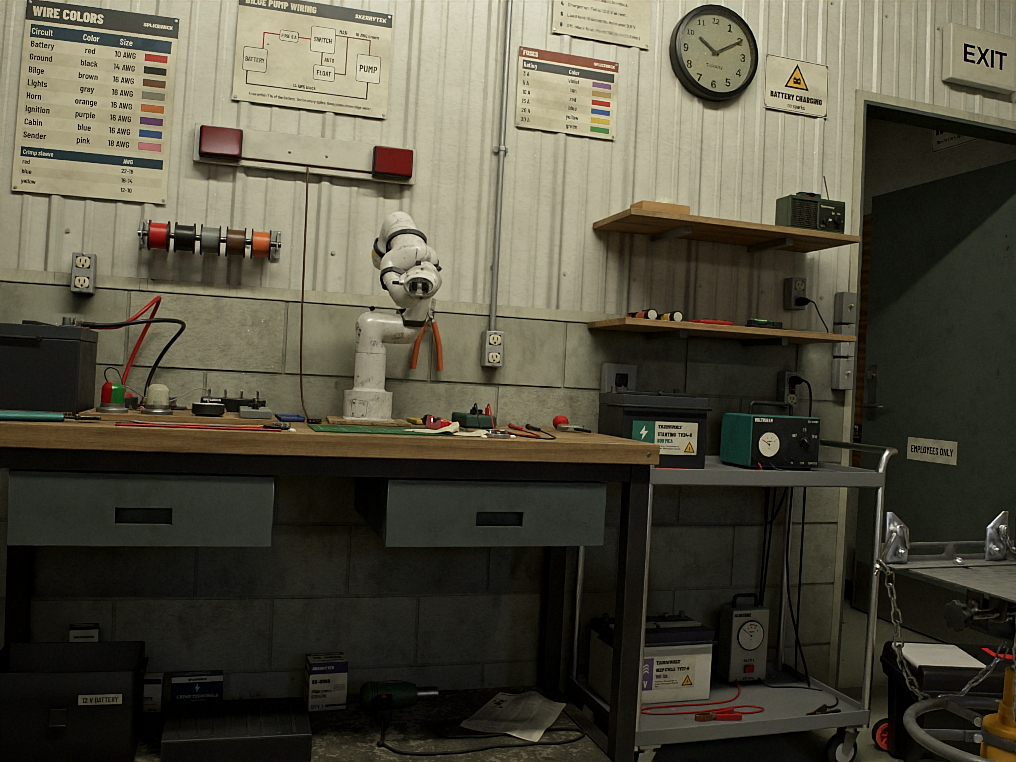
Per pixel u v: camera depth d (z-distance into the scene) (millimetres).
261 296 2405
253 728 2007
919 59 3060
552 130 2645
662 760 2441
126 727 1914
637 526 2090
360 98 2476
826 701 2536
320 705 2312
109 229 2295
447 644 2567
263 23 2395
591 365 2693
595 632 2558
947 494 3778
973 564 1510
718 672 2706
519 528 2010
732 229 2567
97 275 2281
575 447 2020
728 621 2671
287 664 2433
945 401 3819
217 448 1791
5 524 2220
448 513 1961
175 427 1794
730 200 2837
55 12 2238
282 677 2429
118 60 2286
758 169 2859
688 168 2791
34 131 2228
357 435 1875
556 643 2577
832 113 2951
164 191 2325
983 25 3138
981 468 3608
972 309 3697
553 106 2645
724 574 2835
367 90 2481
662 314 2576
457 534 1967
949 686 2268
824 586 2950
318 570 2457
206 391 2365
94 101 2270
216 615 2377
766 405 2875
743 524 2858
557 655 2578
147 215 2316
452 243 2568
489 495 1988
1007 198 3542
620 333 2720
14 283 2222
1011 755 1330
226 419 1962
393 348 2514
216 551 2376
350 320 2477
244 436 1806
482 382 2592
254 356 2401
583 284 2689
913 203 4062
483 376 2592
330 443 1858
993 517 3533
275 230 2421
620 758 2083
